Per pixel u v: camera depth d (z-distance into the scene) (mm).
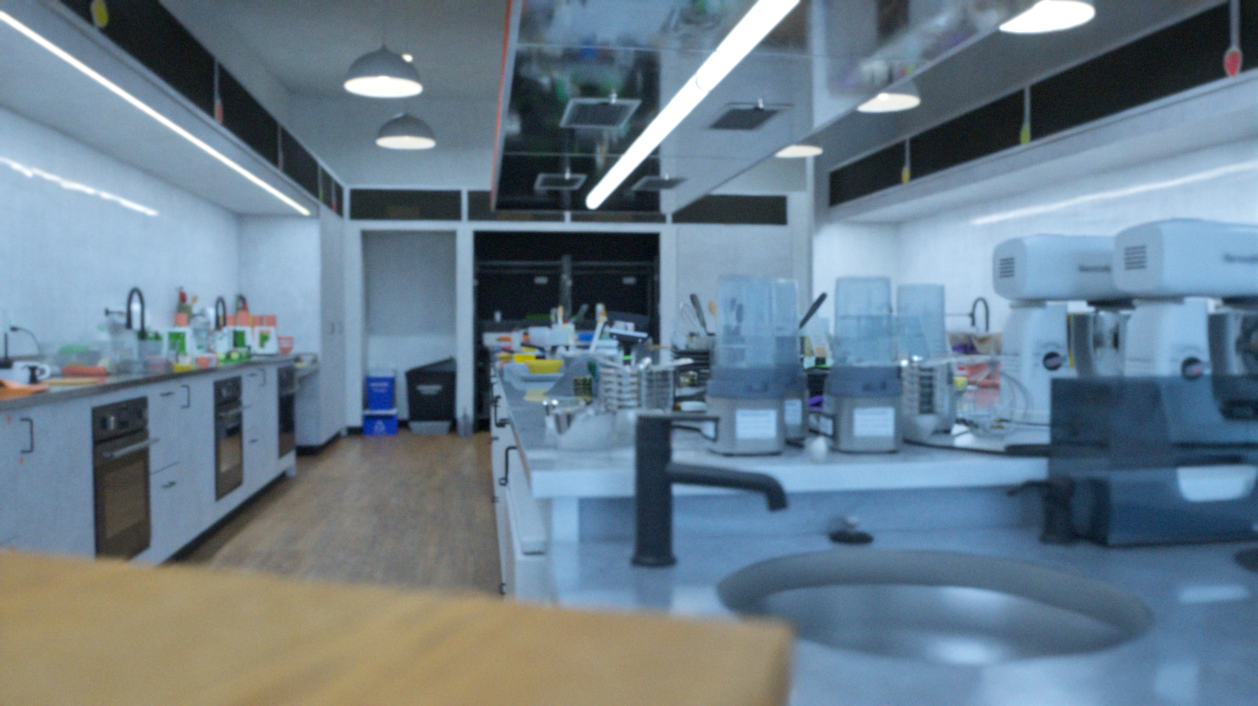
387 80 5517
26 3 2959
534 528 1389
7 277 4216
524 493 1677
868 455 1305
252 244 8459
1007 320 1730
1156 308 1427
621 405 1514
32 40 3201
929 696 684
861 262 9212
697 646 420
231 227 8188
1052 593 1048
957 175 6676
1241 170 4958
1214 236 1375
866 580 1143
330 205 9196
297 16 7945
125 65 3840
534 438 1509
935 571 1131
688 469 1056
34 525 3024
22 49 3304
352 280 10147
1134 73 4787
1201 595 925
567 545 1167
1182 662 741
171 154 5442
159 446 4267
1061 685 700
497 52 9091
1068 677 716
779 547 1154
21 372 3500
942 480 1234
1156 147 5220
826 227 9158
